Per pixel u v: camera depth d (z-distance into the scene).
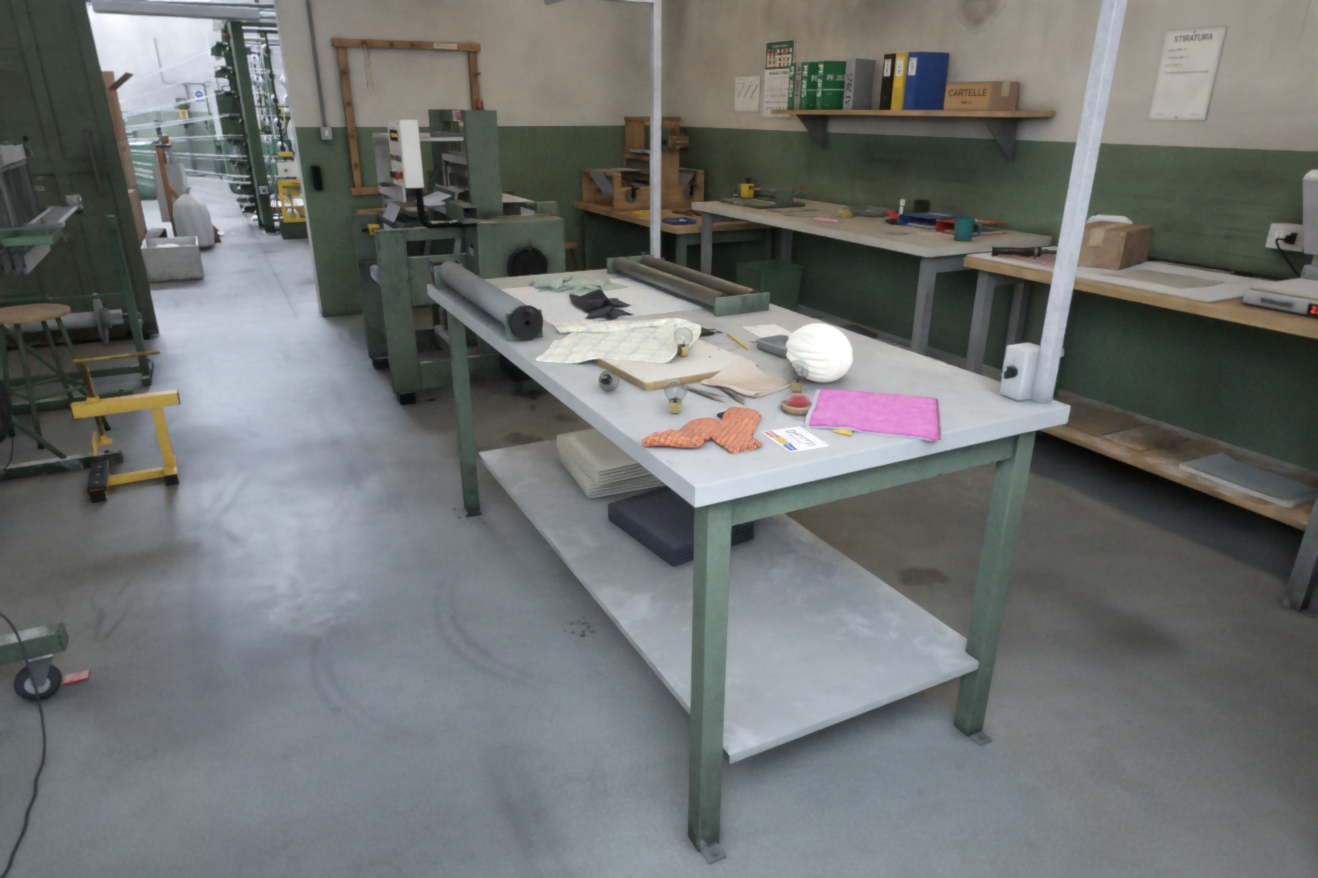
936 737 2.078
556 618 2.555
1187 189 3.262
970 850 1.763
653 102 3.046
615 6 6.418
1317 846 1.780
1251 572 2.826
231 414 4.233
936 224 4.102
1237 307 2.586
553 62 6.345
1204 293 2.741
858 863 1.732
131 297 4.543
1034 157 3.833
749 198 5.160
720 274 6.404
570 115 6.533
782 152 5.476
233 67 10.120
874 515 3.208
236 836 1.791
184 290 7.058
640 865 1.725
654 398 1.800
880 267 4.841
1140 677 2.302
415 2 5.796
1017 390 1.783
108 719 2.131
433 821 1.829
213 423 4.112
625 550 2.496
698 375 1.902
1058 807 1.873
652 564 2.420
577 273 3.150
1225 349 3.235
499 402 4.420
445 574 2.793
